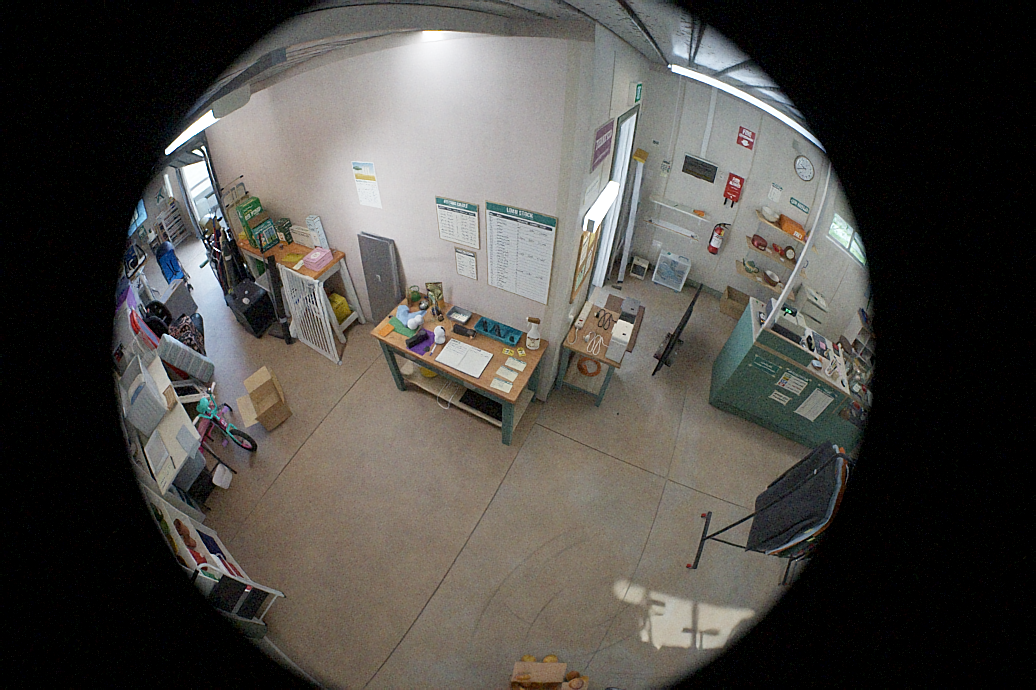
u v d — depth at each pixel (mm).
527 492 2393
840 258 2331
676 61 1547
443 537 2170
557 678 1328
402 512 2283
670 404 2845
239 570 1712
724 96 2191
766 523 1335
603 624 1700
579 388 2854
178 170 4062
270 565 1873
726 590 1679
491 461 2562
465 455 2596
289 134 2143
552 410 2852
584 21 891
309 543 2055
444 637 1679
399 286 2832
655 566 1942
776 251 2790
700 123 2581
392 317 2539
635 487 2371
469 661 1557
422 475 2482
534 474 2486
